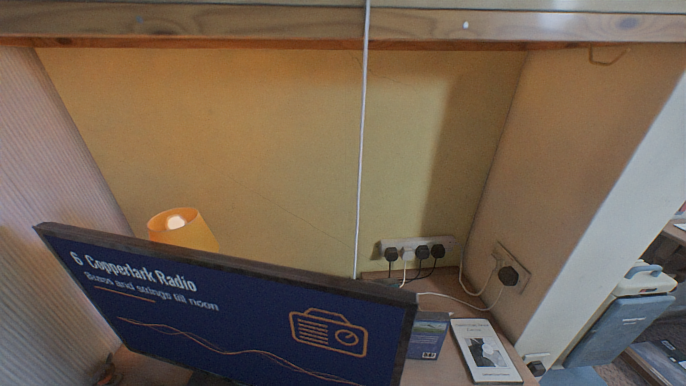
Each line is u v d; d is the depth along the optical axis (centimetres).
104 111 63.4
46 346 55.6
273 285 37.3
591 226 52.2
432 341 66.2
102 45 55.0
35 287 54.0
